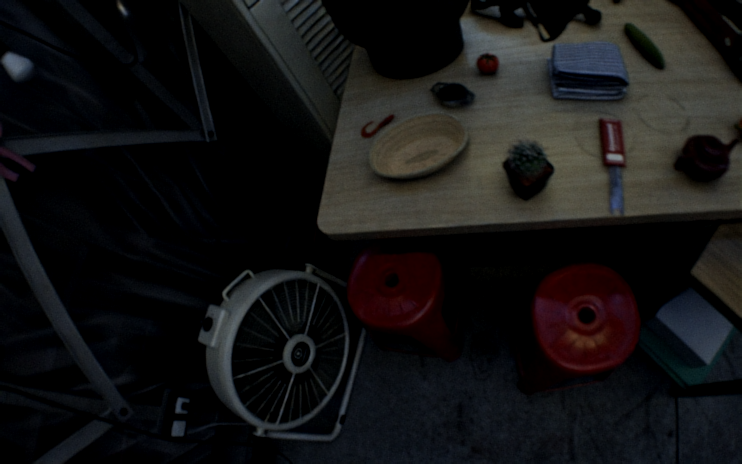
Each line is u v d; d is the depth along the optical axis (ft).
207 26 3.373
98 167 5.159
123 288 6.968
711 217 1.574
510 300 4.114
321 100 4.030
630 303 2.302
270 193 5.006
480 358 3.953
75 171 5.907
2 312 4.342
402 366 4.271
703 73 1.851
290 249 5.707
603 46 2.050
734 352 2.678
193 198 6.184
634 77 2.087
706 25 1.877
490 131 2.369
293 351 3.382
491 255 4.462
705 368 2.478
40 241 5.174
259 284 3.206
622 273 3.668
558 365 2.360
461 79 2.706
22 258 1.855
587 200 1.885
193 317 5.535
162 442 5.055
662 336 2.771
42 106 5.082
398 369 4.272
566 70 2.053
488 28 2.892
